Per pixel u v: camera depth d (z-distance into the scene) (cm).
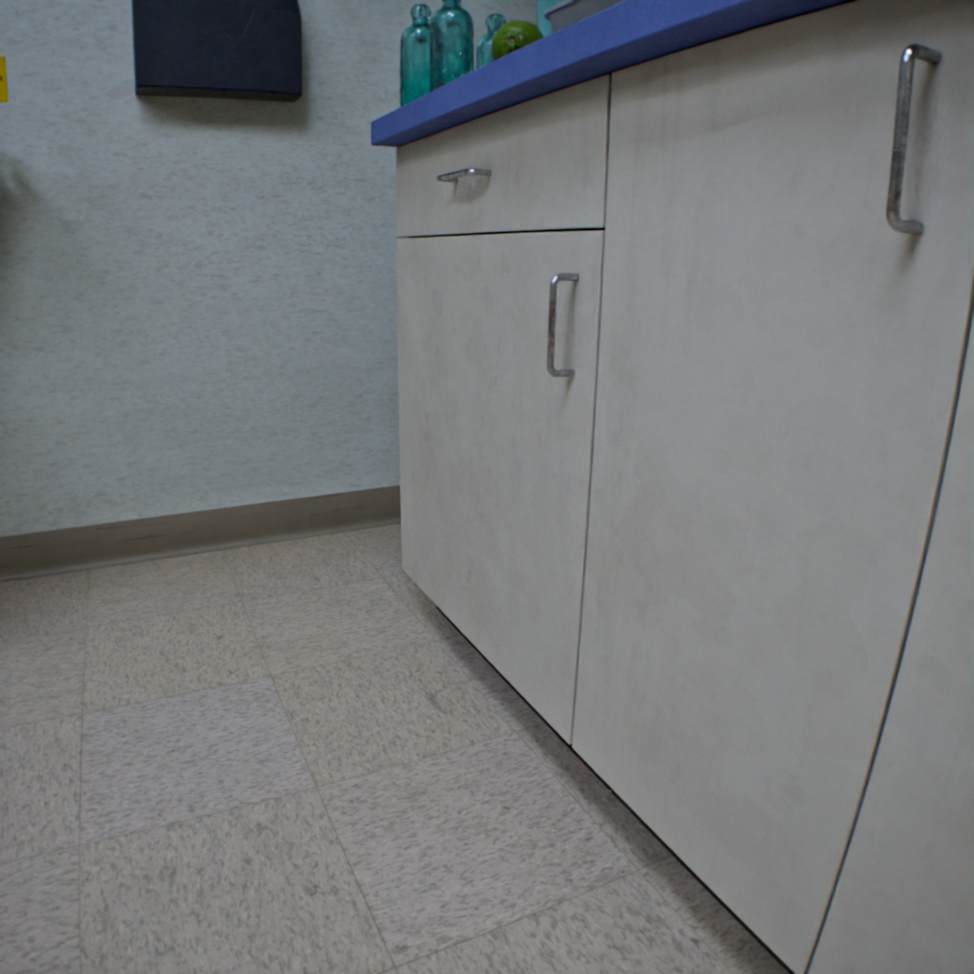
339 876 81.0
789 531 54.5
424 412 119.5
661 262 63.6
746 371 56.4
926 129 40.0
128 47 135.1
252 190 154.3
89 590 150.2
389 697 116.5
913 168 41.2
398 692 117.9
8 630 132.3
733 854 63.9
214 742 103.8
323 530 184.5
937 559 43.5
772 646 57.4
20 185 134.1
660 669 71.2
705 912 76.1
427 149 105.6
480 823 89.9
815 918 55.3
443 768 100.1
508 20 167.2
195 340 158.4
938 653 44.0
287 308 165.3
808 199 48.7
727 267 56.6
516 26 78.3
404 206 116.5
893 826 48.0
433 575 125.2
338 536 183.0
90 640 130.3
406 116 100.4
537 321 84.1
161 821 87.9
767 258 52.9
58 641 129.4
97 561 161.8
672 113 59.4
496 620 104.4
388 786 96.2
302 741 105.0
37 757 97.9
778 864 58.8
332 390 175.7
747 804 61.7
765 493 56.3
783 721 57.0
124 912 74.0
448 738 106.6
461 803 93.4
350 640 133.7
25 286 140.0
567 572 85.1
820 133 46.8
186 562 165.7
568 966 69.9
